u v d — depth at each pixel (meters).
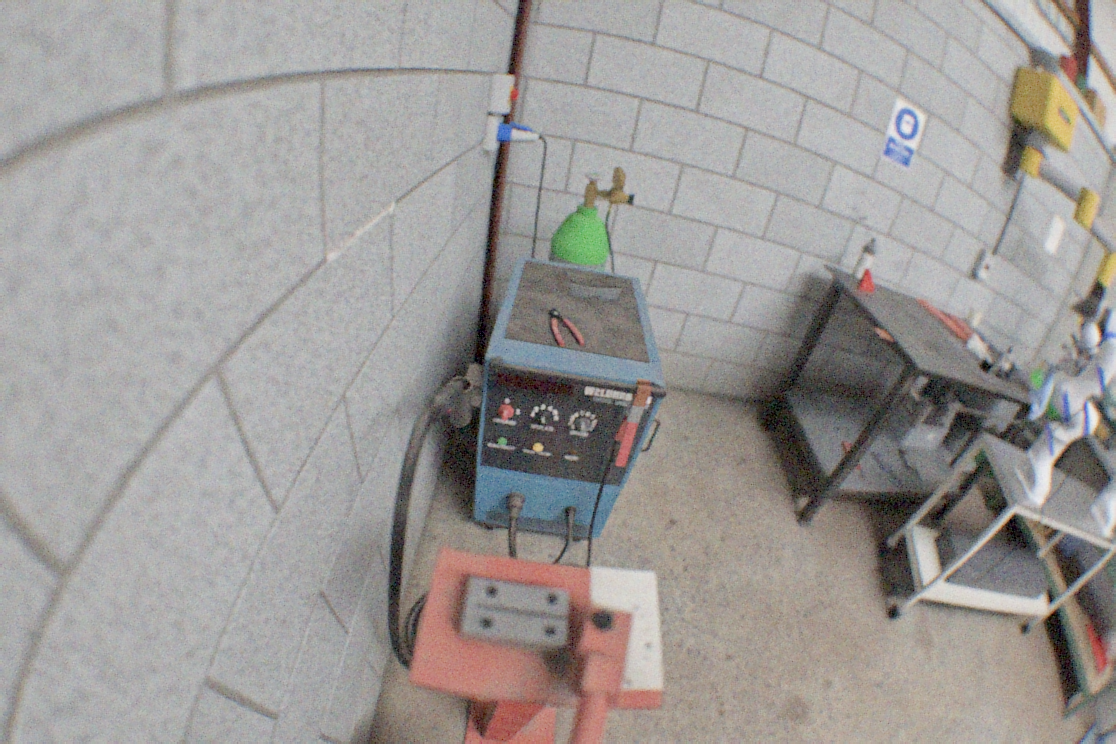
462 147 1.068
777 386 2.259
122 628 0.181
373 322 0.711
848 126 1.418
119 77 0.134
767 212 1.708
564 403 1.000
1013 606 1.023
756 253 1.827
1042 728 0.541
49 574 0.123
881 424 1.307
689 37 1.320
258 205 0.333
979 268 1.616
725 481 1.823
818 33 1.208
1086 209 0.869
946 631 1.173
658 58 1.387
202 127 0.229
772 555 1.523
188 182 0.234
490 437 1.083
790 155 1.544
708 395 2.311
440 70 0.736
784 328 2.039
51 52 0.075
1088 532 0.693
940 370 1.107
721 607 1.330
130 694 0.166
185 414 0.280
